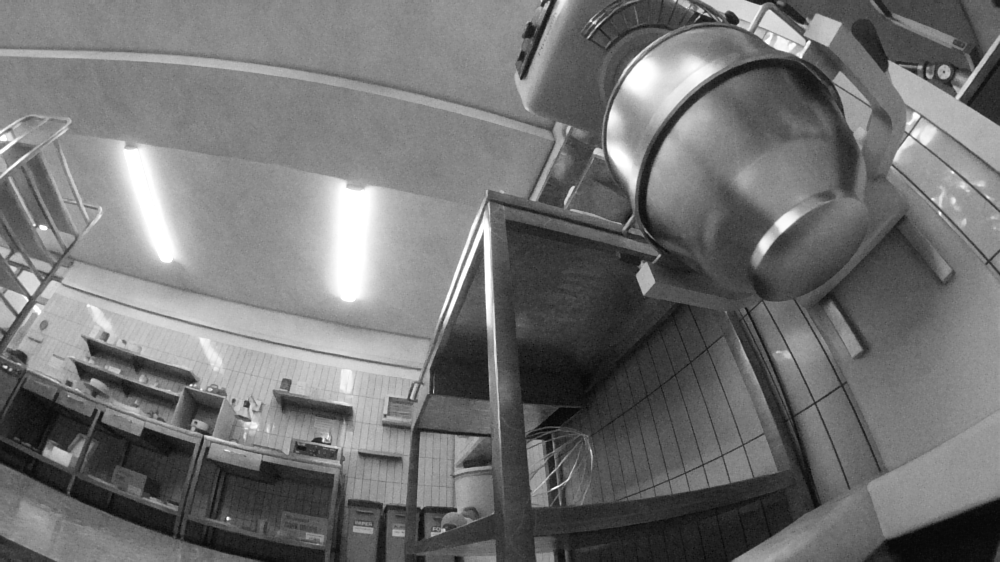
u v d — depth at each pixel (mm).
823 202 256
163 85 1935
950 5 1473
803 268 317
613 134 474
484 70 2354
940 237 291
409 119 2405
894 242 361
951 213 384
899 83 471
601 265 1037
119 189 2662
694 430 951
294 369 3725
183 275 3603
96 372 2554
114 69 1733
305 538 2353
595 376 1451
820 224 273
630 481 1148
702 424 929
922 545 236
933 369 276
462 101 2511
